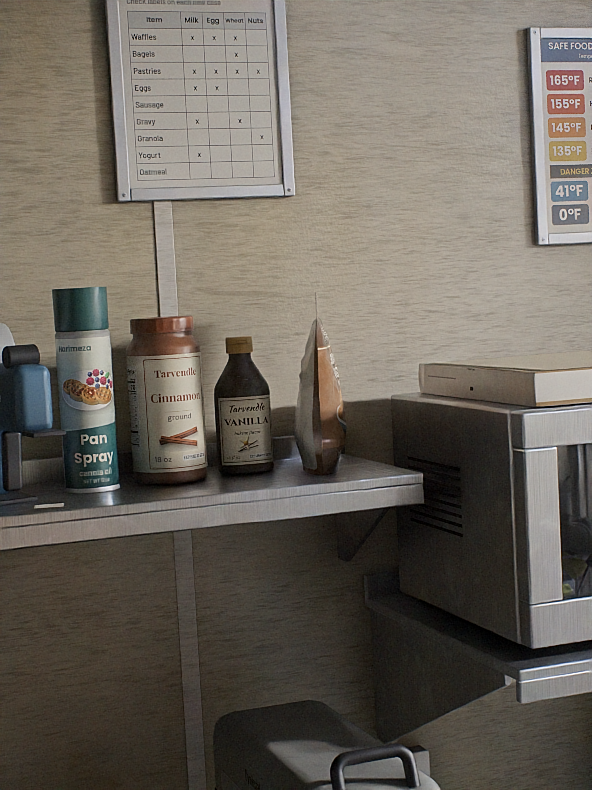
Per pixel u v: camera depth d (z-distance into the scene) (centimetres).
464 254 201.4
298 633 195.9
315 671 197.0
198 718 191.4
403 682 189.6
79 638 185.6
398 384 199.0
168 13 184.6
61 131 181.4
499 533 164.5
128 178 183.6
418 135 198.1
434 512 180.5
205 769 192.4
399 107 196.9
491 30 201.0
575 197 206.1
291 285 192.9
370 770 151.3
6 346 157.4
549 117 204.0
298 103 191.9
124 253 185.0
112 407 171.0
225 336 190.2
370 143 195.7
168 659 189.8
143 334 172.5
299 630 195.9
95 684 186.6
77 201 182.6
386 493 170.4
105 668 187.0
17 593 182.6
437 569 181.0
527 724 208.7
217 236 189.1
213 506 163.2
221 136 187.8
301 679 196.4
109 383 170.4
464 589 174.1
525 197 204.2
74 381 168.4
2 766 183.1
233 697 193.2
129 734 188.5
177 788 191.2
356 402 197.0
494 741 207.0
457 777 205.3
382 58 195.7
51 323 182.3
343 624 198.1
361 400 197.2
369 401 197.7
